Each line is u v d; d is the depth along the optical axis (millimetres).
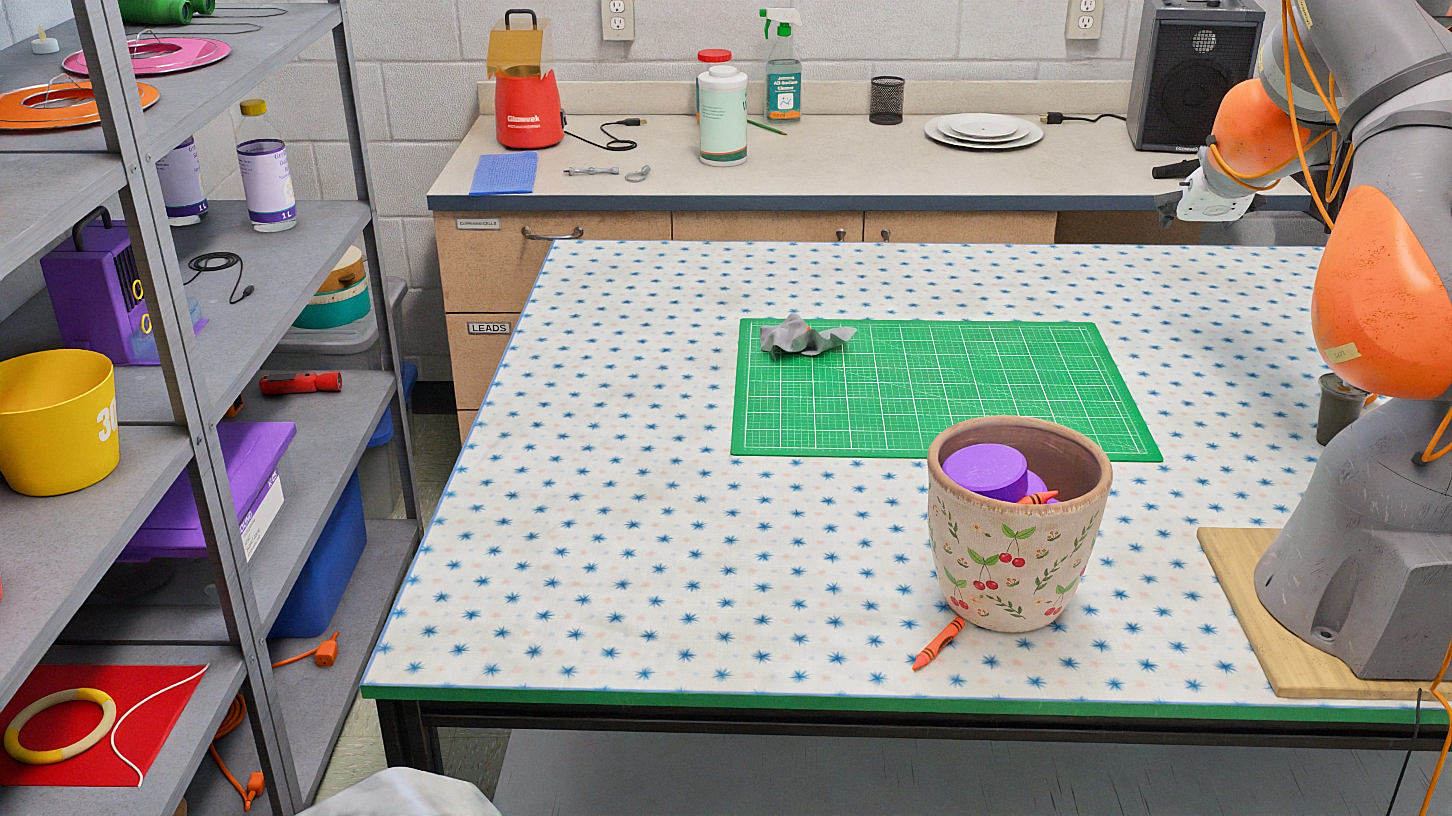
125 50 1495
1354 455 1331
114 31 1469
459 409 2854
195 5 2187
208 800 2120
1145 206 2561
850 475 1712
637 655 1388
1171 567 1524
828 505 1648
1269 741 1348
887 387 1928
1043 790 1974
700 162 2751
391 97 3108
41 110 1640
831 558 1545
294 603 2444
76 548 1454
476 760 2361
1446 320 1187
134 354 1872
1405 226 1223
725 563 1537
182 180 2324
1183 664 1369
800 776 2003
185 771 1668
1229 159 1750
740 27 3012
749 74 3066
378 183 3216
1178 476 1705
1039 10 2981
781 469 1727
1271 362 2000
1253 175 1674
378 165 3193
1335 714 1313
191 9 2149
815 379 1952
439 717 1380
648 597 1479
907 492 1674
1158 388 1926
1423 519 1285
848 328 2034
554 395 1918
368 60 3068
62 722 1743
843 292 2252
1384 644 1297
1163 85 2719
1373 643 1303
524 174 2671
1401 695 1313
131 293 1922
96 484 1575
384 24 3023
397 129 3147
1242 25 2635
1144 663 1371
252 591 1883
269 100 3117
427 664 1377
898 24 3002
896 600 1471
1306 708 1311
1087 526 1330
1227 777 1996
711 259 2392
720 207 2578
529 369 1995
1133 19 2987
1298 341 2066
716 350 2050
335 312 2865
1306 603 1374
